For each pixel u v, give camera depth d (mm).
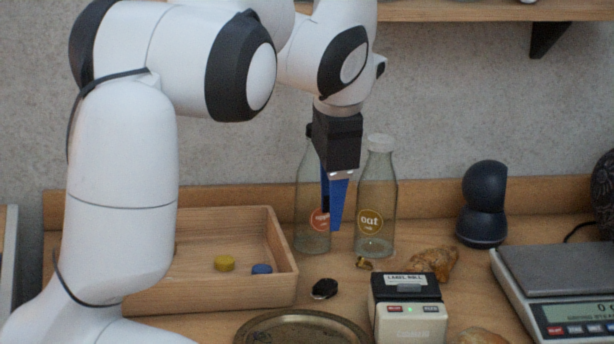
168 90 1293
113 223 1250
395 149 2266
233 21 1295
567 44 2243
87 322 1308
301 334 1919
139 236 1260
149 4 1325
